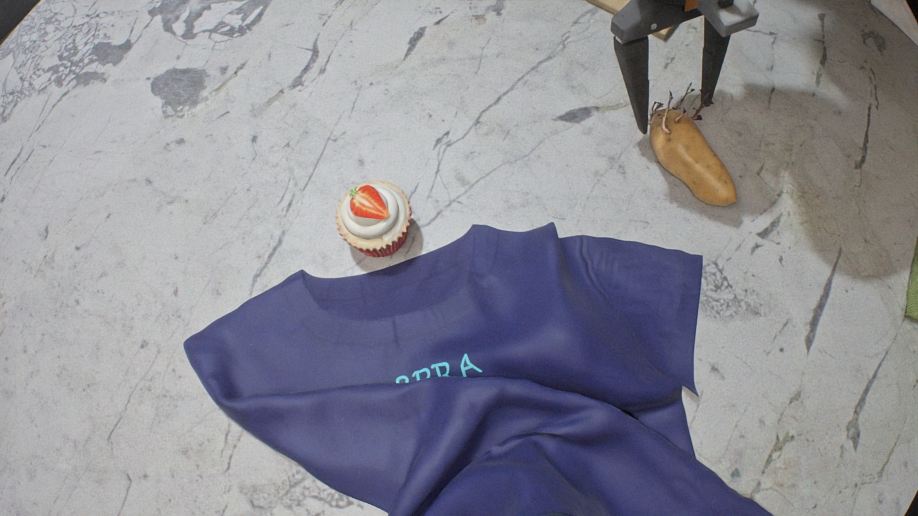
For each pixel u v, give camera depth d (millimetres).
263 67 661
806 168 571
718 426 487
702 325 521
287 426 496
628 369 477
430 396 496
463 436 468
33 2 762
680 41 638
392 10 678
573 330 470
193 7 711
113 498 495
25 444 517
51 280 583
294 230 582
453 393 482
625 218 564
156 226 596
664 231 557
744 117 597
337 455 487
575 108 612
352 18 678
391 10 678
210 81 660
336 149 613
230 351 535
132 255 586
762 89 610
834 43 632
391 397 500
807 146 581
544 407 481
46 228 607
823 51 627
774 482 464
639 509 462
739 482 468
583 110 611
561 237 561
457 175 592
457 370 505
